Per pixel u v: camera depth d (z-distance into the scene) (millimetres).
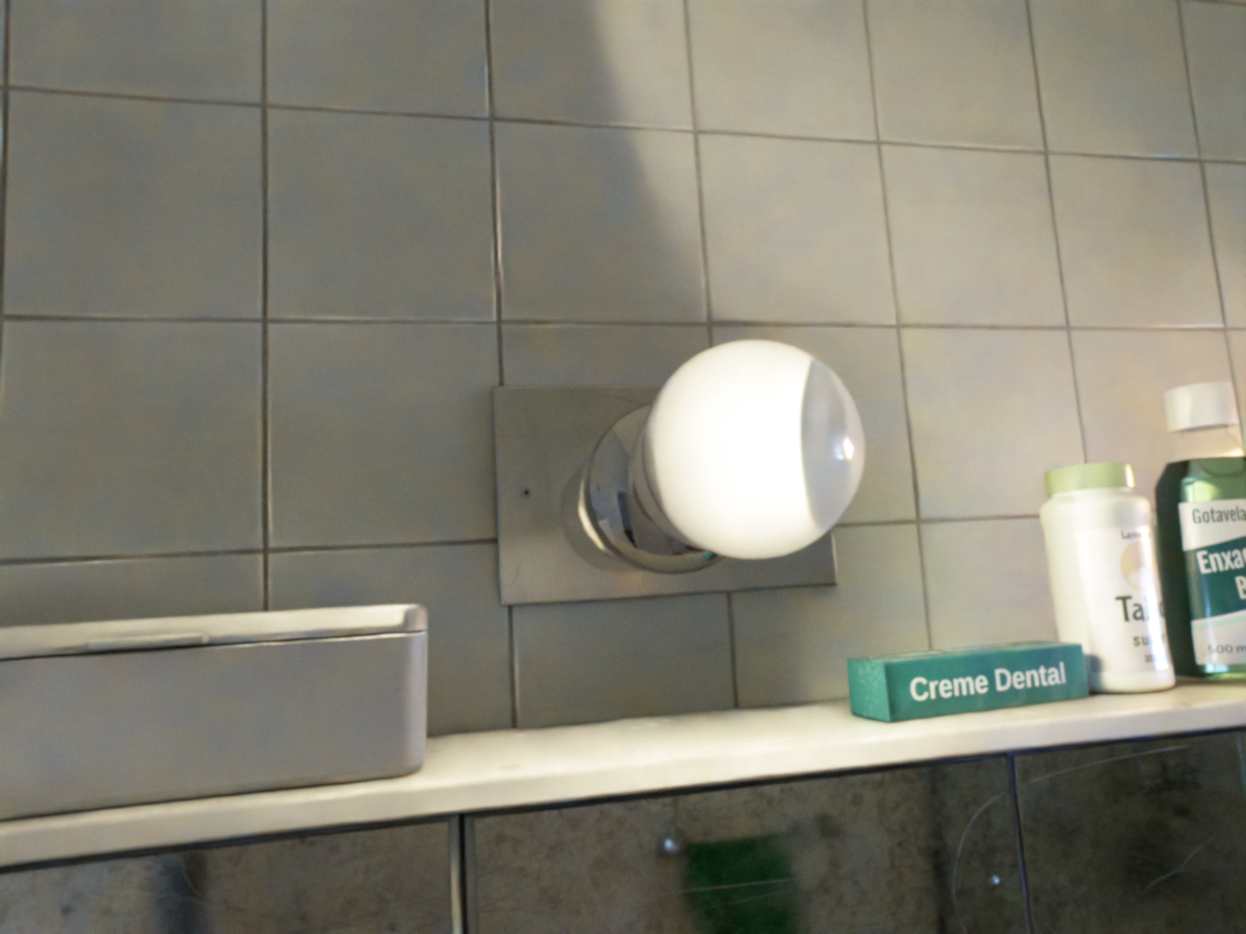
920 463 637
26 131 539
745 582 586
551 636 562
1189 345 704
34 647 381
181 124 559
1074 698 527
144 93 557
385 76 593
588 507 568
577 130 617
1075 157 706
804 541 403
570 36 626
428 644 546
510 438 566
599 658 567
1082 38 725
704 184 632
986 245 676
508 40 616
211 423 537
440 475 562
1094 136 713
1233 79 753
